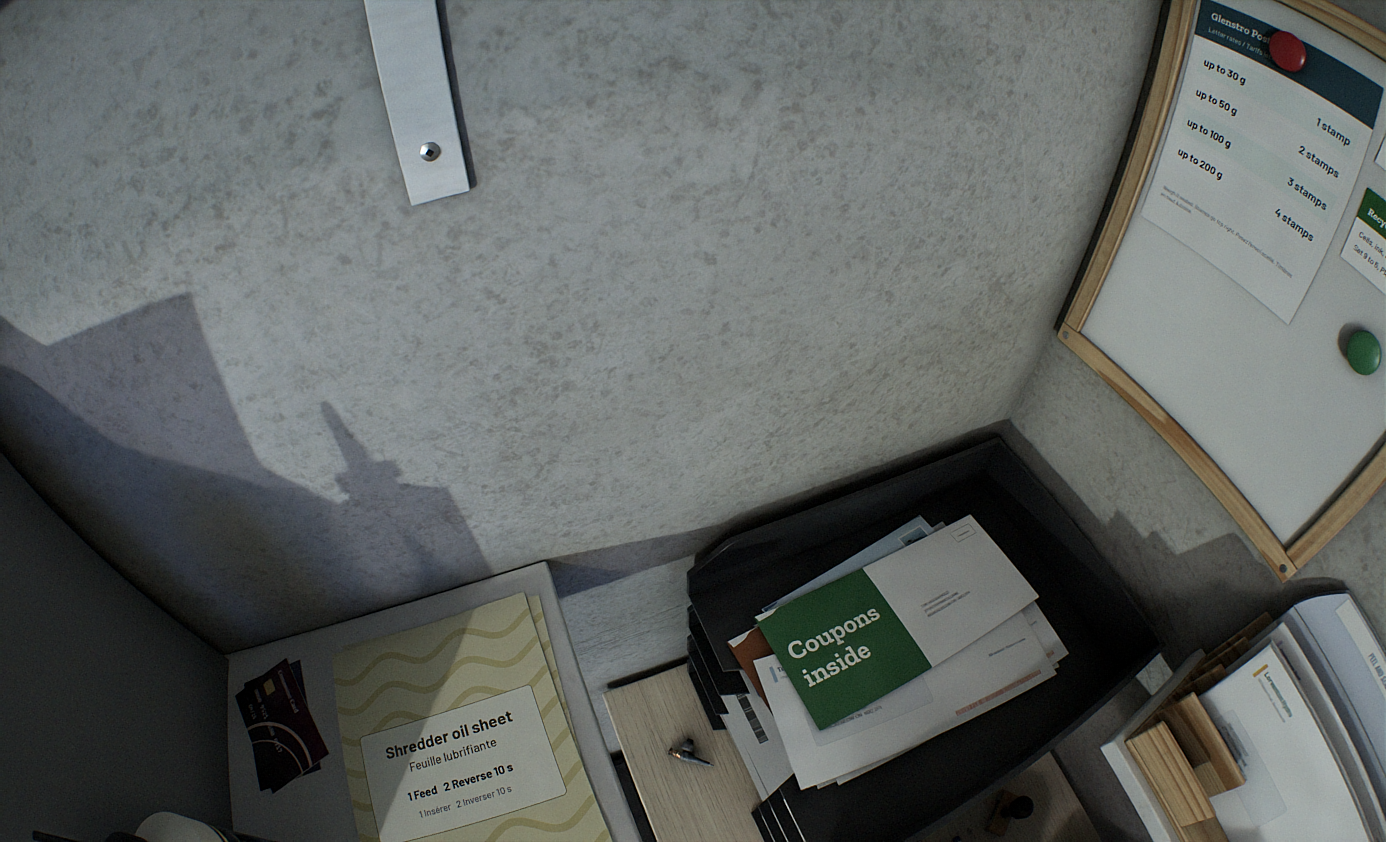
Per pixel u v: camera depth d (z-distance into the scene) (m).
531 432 0.299
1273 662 0.215
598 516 0.375
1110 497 0.413
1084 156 0.287
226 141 0.134
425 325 0.228
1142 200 0.291
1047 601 0.438
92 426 0.172
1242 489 0.275
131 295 0.150
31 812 0.095
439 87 0.155
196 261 0.158
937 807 0.333
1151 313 0.320
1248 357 0.249
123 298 0.148
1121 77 0.241
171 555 0.245
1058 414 0.451
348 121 0.153
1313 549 0.215
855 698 0.379
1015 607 0.421
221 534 0.254
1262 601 0.269
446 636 0.343
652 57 0.179
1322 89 0.120
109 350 0.157
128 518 0.214
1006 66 0.222
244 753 0.276
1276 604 0.256
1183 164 0.246
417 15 0.133
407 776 0.280
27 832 0.086
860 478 0.478
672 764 0.540
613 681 0.609
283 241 0.172
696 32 0.176
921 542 0.472
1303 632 0.222
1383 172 0.104
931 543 0.470
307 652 0.331
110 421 0.177
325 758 0.283
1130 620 0.369
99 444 0.180
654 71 0.183
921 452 0.489
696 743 0.556
